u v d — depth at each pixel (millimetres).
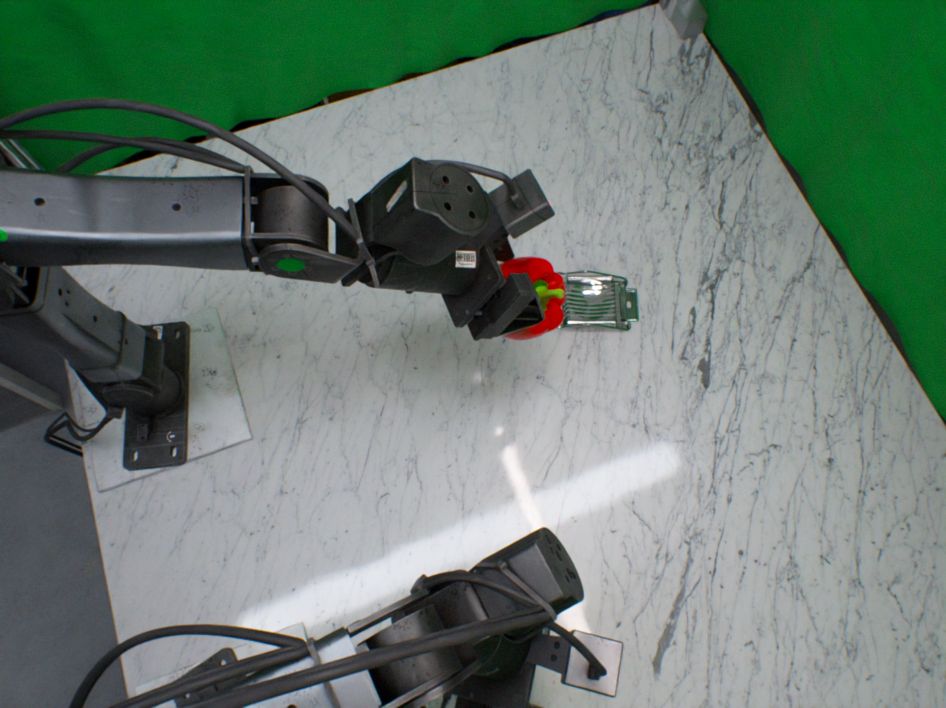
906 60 792
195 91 988
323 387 937
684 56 1116
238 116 1068
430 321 968
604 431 915
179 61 936
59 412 1767
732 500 884
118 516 883
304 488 893
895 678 815
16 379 1589
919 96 788
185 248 525
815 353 948
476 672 571
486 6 1032
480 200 555
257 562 863
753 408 923
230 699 339
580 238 1009
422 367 946
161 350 823
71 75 905
